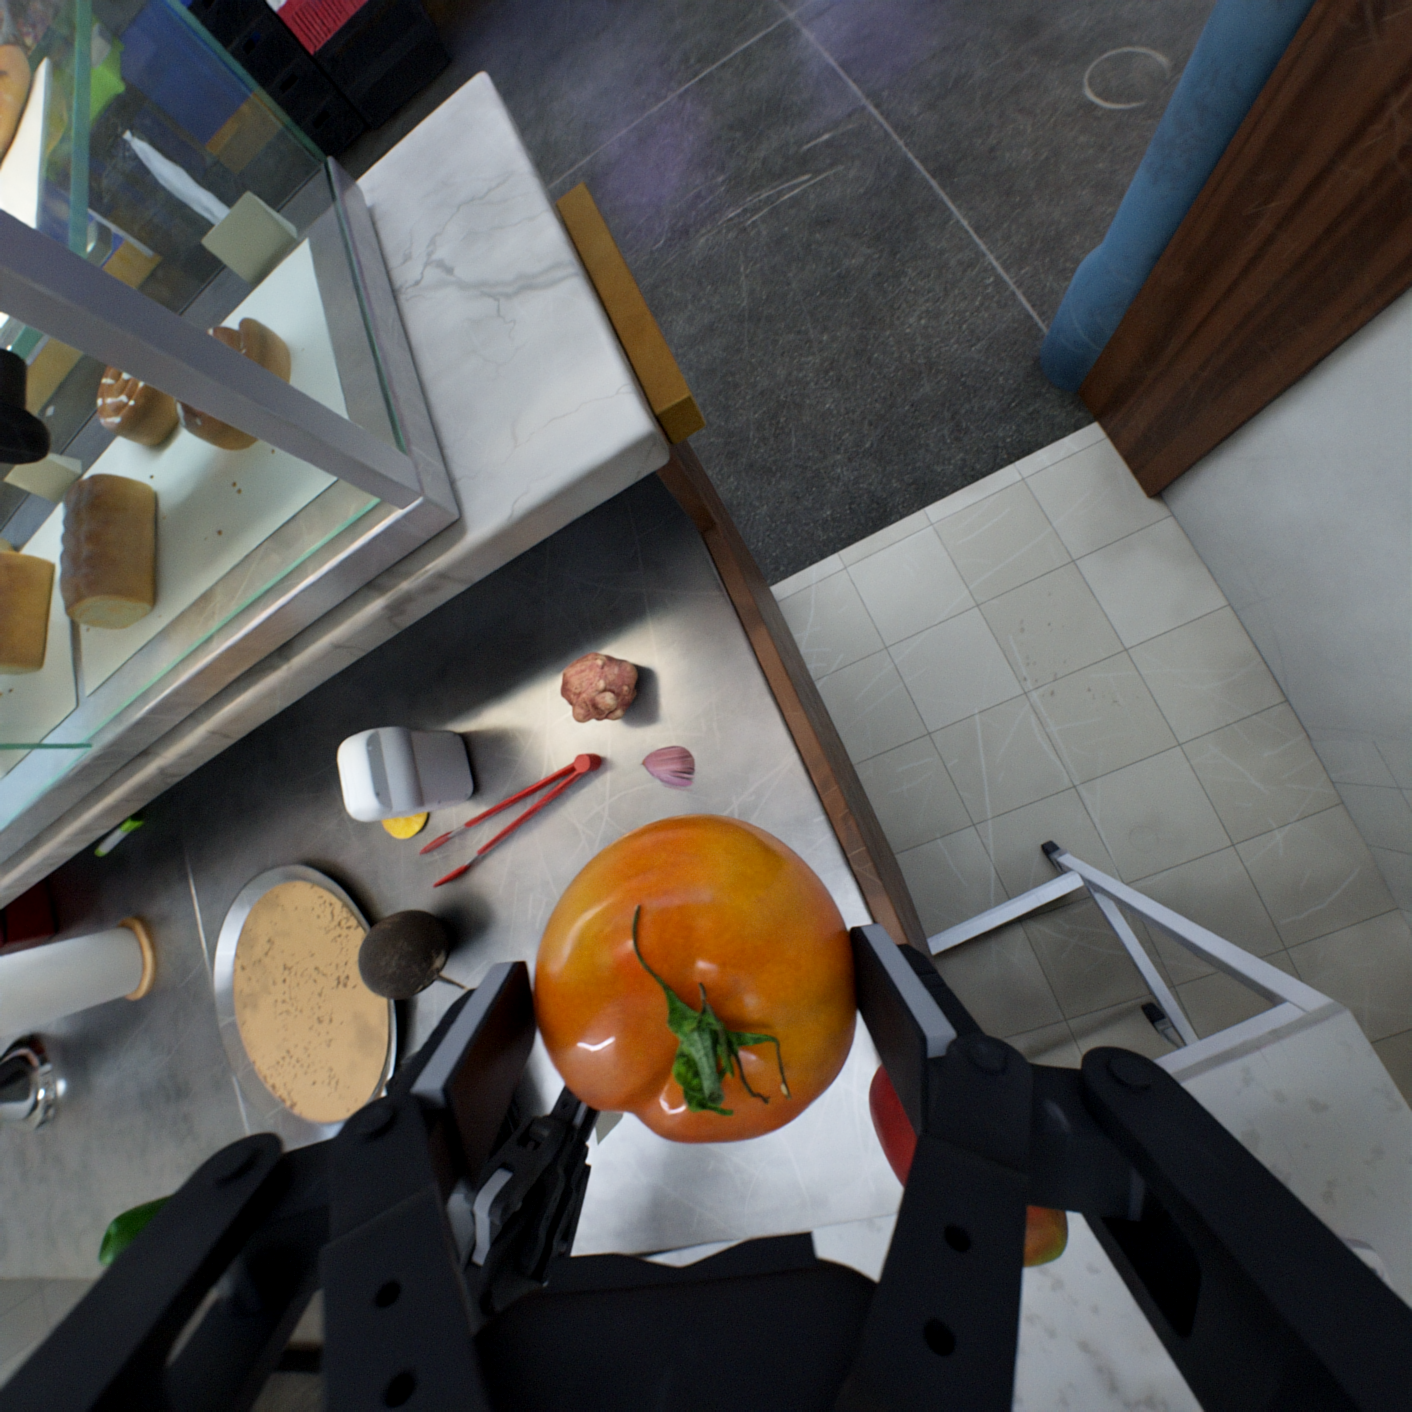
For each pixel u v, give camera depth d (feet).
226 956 2.009
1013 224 4.068
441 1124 0.243
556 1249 0.873
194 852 2.169
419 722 1.804
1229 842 3.317
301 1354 5.454
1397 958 2.947
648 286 5.133
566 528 1.676
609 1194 1.447
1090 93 3.935
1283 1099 1.343
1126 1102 0.197
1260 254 2.142
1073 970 3.547
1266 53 1.729
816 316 4.546
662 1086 0.321
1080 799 3.628
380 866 1.810
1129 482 3.679
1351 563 2.476
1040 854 3.680
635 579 1.581
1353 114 1.581
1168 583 3.555
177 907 2.185
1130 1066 0.209
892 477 4.228
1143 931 3.433
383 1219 0.166
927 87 4.388
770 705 1.421
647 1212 1.408
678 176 5.146
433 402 1.116
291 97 6.820
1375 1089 1.273
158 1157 2.135
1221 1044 1.468
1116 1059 0.214
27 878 1.679
